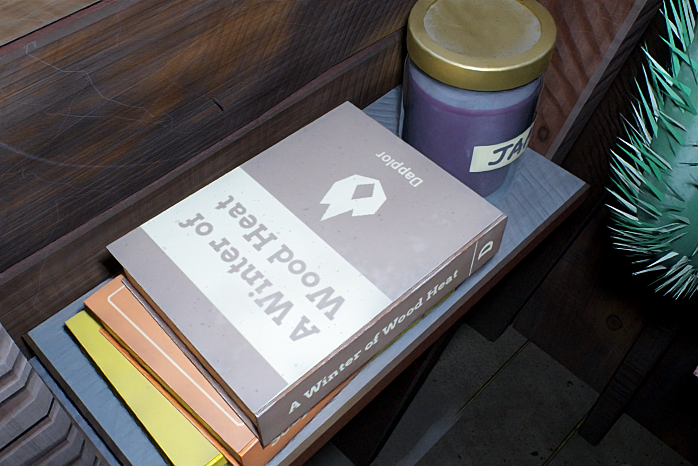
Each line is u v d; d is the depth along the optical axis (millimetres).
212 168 454
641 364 1151
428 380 1491
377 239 342
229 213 352
